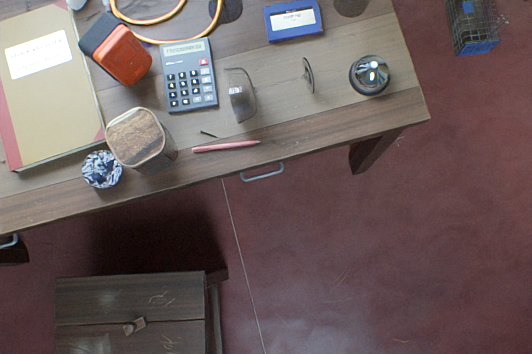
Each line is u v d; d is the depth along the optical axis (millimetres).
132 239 1717
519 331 1610
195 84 983
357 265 1668
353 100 980
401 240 1675
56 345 1230
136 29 1026
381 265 1664
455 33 1780
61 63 988
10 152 962
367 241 1680
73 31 998
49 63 989
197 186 1737
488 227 1669
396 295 1646
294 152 968
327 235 1689
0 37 1003
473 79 1757
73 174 980
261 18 1017
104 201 968
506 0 1801
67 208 969
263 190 1725
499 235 1663
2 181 984
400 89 979
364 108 976
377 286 1654
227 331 1651
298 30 993
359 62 955
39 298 1697
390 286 1652
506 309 1623
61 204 971
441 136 1728
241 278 1678
